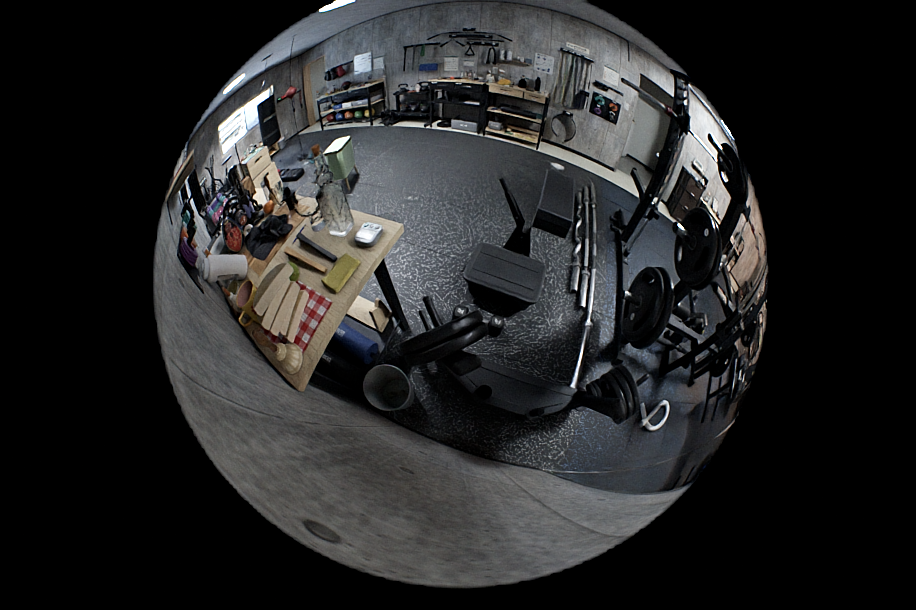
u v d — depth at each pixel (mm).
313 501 74
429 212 1862
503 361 1262
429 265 1586
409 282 1512
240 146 2097
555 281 1552
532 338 1336
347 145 1762
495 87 2081
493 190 2051
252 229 638
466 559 55
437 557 54
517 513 210
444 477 374
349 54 2012
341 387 793
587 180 2335
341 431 369
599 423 1021
